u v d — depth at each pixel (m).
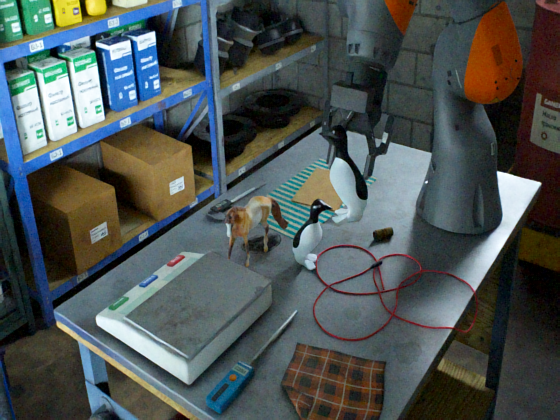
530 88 2.946
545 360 2.488
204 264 1.363
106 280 1.448
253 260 1.498
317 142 2.078
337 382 1.148
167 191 3.214
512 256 1.842
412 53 3.950
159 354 1.169
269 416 1.086
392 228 1.559
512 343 2.578
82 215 2.777
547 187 2.951
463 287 1.380
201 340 1.153
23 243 3.078
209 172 3.691
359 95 0.994
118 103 2.921
